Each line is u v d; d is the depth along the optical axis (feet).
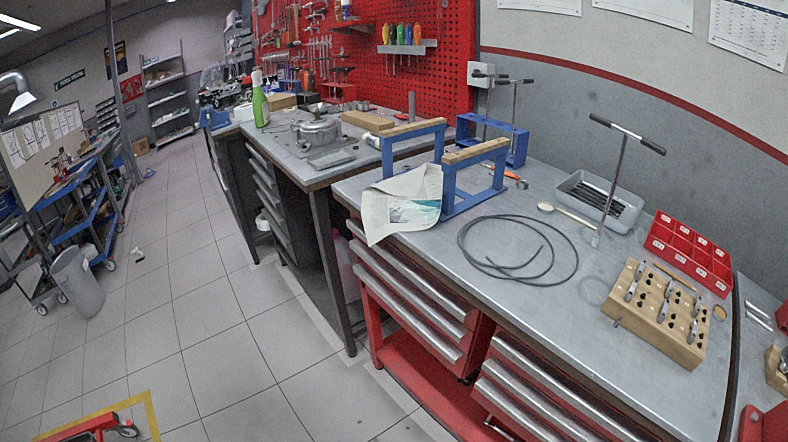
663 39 1.428
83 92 9.553
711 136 1.412
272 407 3.536
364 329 4.234
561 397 1.326
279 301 5.264
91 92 10.027
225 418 3.239
